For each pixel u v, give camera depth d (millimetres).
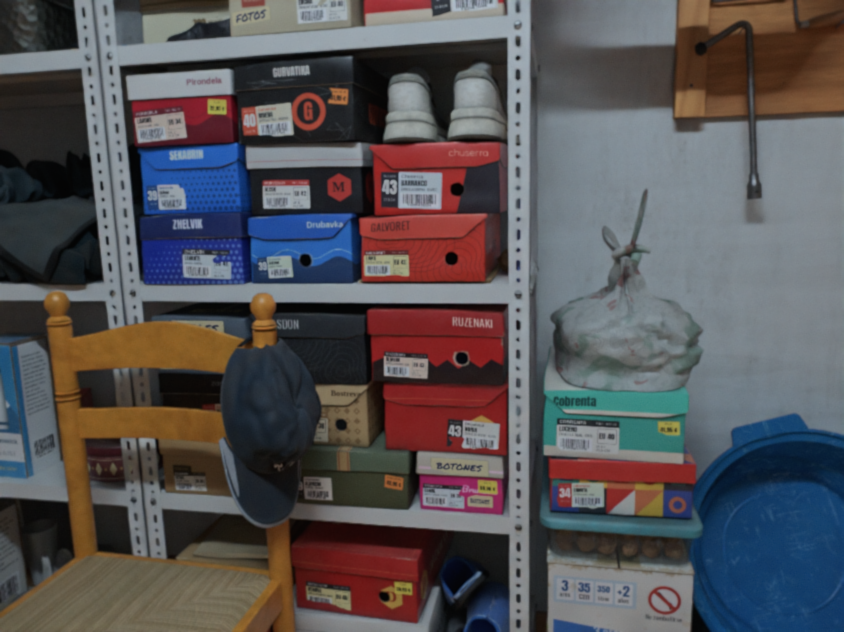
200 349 1148
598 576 1173
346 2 1093
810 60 1322
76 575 1170
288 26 1118
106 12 1208
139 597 1101
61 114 1681
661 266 1459
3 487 1402
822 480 1444
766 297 1427
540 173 1476
